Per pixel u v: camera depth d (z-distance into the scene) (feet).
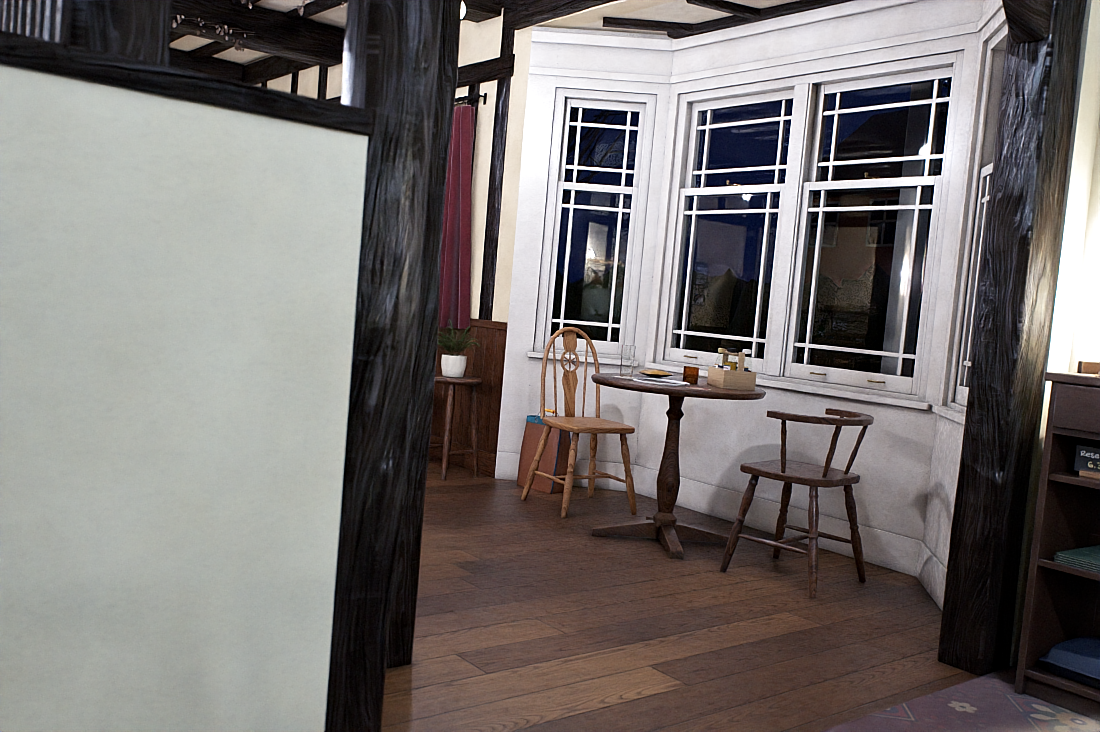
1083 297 10.507
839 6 15.210
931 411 13.949
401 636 9.005
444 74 8.725
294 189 4.961
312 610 5.271
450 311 19.734
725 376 14.293
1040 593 9.699
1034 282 9.984
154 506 4.692
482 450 19.222
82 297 4.397
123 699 4.696
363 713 5.674
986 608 10.074
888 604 12.481
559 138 18.466
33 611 4.407
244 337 4.880
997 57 13.163
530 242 18.554
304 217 5.010
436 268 8.866
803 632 11.048
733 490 16.755
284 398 5.045
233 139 4.743
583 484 18.711
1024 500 10.340
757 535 15.832
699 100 17.795
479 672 9.049
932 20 14.101
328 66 24.927
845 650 10.556
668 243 18.220
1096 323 10.397
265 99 4.784
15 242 4.209
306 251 5.036
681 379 15.566
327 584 5.311
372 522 5.576
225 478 4.895
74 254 4.358
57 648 4.487
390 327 5.514
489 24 19.429
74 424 4.432
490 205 19.156
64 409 4.399
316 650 5.311
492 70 19.210
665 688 9.051
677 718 8.404
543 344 18.724
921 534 14.018
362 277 5.371
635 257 18.492
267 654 5.135
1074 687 9.293
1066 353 10.537
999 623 10.267
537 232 18.533
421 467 8.966
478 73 19.586
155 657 4.771
